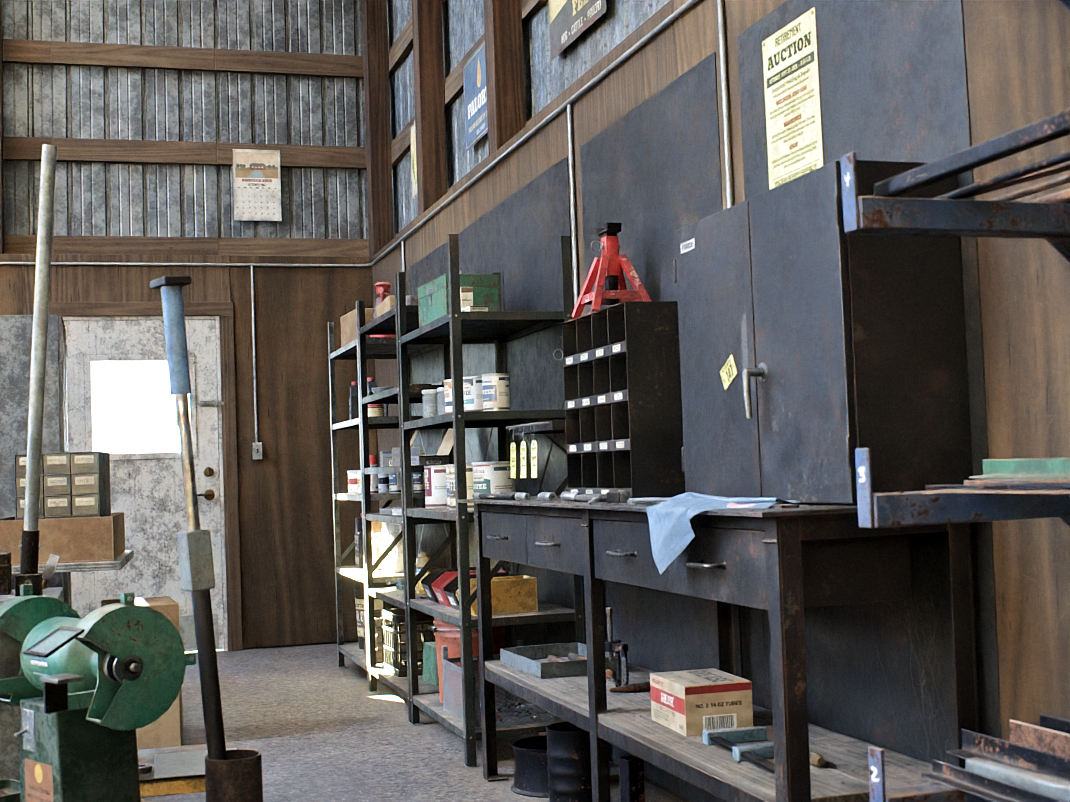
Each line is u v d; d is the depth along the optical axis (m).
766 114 3.541
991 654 2.680
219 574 8.355
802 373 2.819
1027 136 1.765
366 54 8.867
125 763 2.683
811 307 2.778
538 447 5.468
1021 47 2.556
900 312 2.698
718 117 3.828
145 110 8.583
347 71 8.929
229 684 6.969
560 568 3.836
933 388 2.711
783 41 3.443
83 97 8.454
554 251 5.226
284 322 8.560
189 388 2.772
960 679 2.680
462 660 4.846
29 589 2.871
